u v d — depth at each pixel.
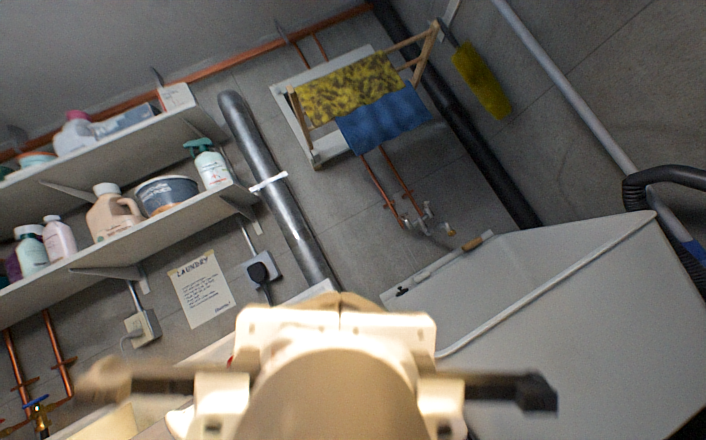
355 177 1.054
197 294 0.931
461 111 1.047
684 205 0.597
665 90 0.533
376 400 0.052
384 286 0.968
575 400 0.396
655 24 0.501
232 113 0.969
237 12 1.027
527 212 0.968
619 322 0.420
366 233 1.007
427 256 0.999
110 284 0.926
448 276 0.888
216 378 0.084
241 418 0.057
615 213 0.747
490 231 0.998
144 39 0.948
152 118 0.780
